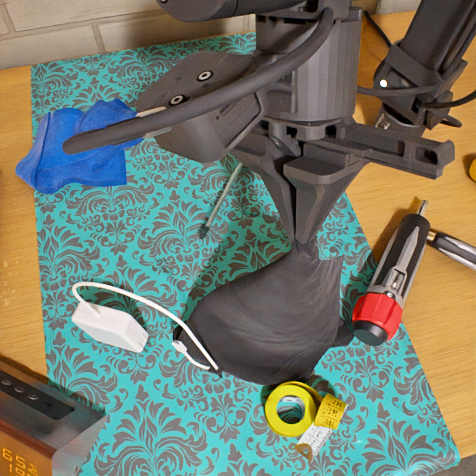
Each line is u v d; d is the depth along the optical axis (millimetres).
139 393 425
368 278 490
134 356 443
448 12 405
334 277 401
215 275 487
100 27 644
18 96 614
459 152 583
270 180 291
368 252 506
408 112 480
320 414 383
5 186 540
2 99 611
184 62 219
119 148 556
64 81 628
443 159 218
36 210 522
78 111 540
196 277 486
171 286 480
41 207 525
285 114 245
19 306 466
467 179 562
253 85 146
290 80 231
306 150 263
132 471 392
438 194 549
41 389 405
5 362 437
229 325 424
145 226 515
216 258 498
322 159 257
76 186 540
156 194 537
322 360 445
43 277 481
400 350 452
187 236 510
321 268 341
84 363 438
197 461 398
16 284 478
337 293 420
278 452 403
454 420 420
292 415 419
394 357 448
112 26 648
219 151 199
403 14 726
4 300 468
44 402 386
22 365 436
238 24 699
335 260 390
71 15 617
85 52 673
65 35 640
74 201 530
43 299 469
